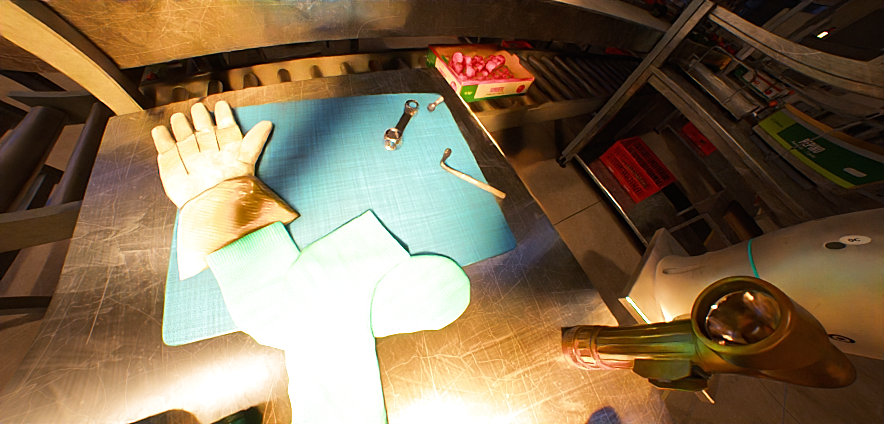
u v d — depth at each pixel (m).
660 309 0.283
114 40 0.261
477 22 0.521
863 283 0.142
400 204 0.301
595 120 1.310
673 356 0.141
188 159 0.248
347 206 0.284
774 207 0.717
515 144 1.642
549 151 1.689
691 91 0.931
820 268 0.156
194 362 0.176
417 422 0.194
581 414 0.221
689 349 0.131
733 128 0.858
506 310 0.264
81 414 0.143
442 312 0.241
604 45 0.786
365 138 0.344
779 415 1.017
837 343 0.159
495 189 0.336
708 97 0.986
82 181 0.483
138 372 0.161
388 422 0.190
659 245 0.346
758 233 0.982
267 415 0.172
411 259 0.260
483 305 0.261
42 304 0.584
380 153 0.336
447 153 0.348
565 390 0.231
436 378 0.216
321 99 0.368
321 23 0.388
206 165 0.248
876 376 1.309
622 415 0.226
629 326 0.193
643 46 0.893
